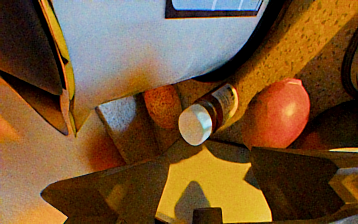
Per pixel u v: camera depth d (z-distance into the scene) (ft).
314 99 0.540
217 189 0.625
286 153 0.230
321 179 0.173
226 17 0.300
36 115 0.590
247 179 0.644
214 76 0.586
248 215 0.556
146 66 0.256
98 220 0.220
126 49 0.206
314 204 0.187
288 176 0.234
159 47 0.242
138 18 0.189
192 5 0.227
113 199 0.210
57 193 0.188
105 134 0.845
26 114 0.567
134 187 0.257
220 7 0.269
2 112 0.519
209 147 0.800
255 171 0.353
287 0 0.379
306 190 0.201
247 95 0.631
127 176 0.237
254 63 0.546
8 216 0.639
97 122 0.785
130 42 0.203
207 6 0.248
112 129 0.807
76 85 0.205
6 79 0.270
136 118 0.902
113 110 0.771
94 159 0.849
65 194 0.189
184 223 0.577
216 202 0.588
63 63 0.169
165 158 0.378
